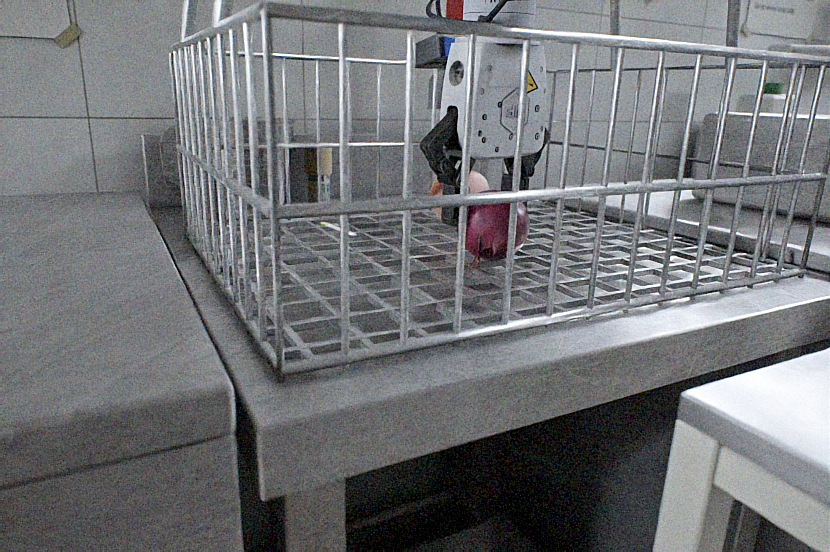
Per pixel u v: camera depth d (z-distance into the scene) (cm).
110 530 27.3
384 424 33.1
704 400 28.4
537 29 35.7
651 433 81.2
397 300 48.3
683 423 29.4
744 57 45.1
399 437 33.8
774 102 124.6
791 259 61.9
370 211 33.8
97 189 81.6
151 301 37.9
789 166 77.3
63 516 26.1
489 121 51.0
